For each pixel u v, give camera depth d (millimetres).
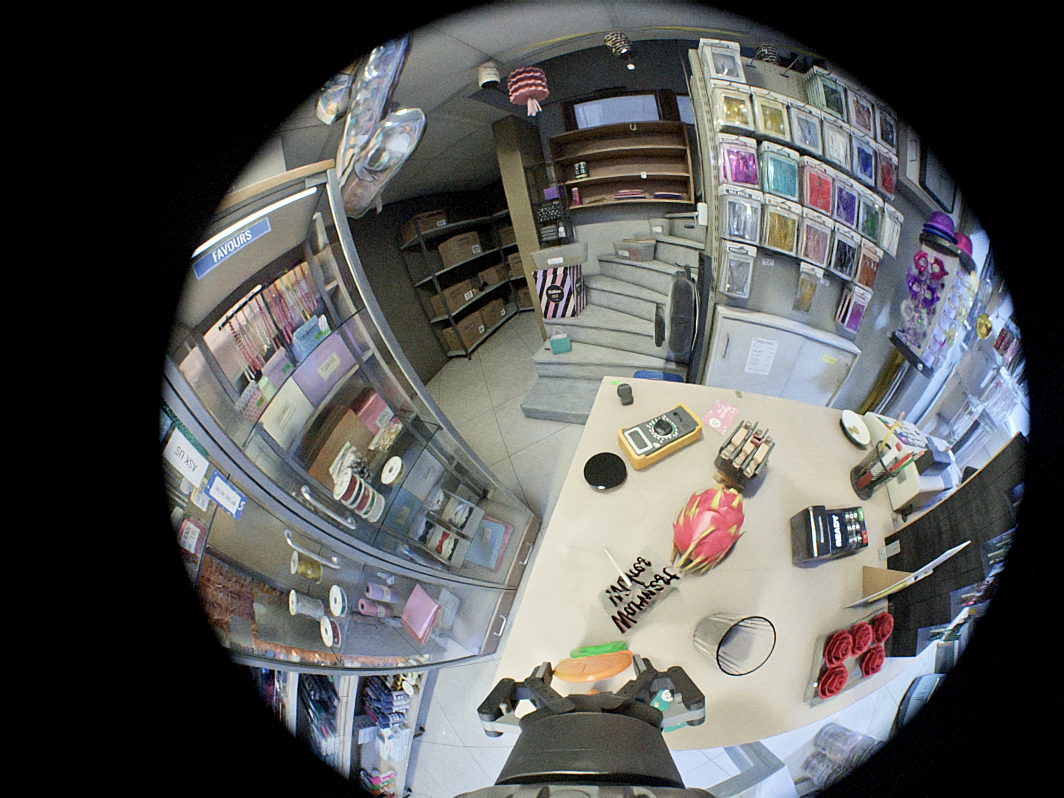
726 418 402
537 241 1412
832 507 233
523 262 1578
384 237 1185
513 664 171
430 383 2467
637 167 1012
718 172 422
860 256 293
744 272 651
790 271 619
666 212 1296
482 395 2069
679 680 76
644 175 944
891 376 590
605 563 270
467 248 2095
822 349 729
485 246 2790
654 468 359
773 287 719
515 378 2167
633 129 666
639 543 283
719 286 821
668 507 312
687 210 1224
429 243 1821
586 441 413
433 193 1409
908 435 173
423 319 2195
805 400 982
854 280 400
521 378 2150
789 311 763
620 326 1484
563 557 281
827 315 659
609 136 793
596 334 1656
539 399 1675
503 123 515
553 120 666
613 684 149
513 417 1797
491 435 1696
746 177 351
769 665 112
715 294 876
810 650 96
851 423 318
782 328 755
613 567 265
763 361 922
